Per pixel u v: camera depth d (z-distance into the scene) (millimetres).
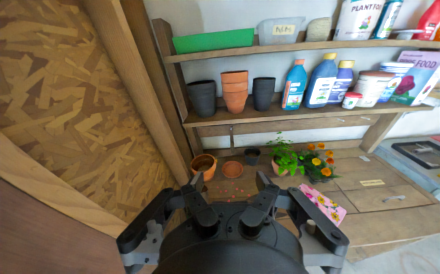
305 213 84
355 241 428
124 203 396
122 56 371
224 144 851
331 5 428
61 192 187
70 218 196
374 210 504
